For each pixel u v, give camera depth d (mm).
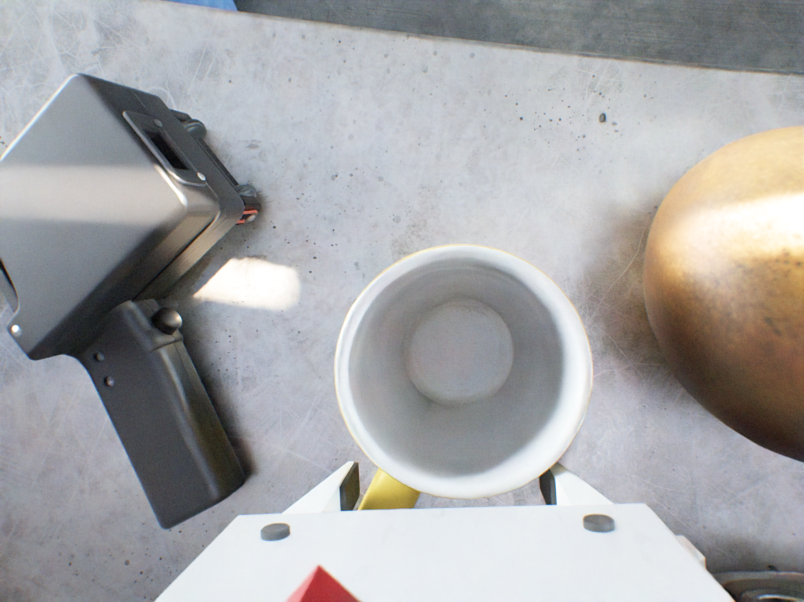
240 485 319
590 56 322
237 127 335
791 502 317
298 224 334
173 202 264
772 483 318
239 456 337
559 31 1166
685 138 319
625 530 126
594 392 323
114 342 307
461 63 327
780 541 318
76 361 343
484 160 326
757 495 318
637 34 1156
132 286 294
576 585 104
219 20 335
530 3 1169
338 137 332
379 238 331
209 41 336
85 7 341
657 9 1153
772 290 214
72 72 342
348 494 231
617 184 321
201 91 337
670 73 319
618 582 104
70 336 296
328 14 1197
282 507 336
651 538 121
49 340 291
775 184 219
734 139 317
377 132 330
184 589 111
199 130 322
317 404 334
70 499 344
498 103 325
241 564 120
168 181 264
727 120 317
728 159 236
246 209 315
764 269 216
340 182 332
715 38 1147
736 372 229
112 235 274
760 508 318
